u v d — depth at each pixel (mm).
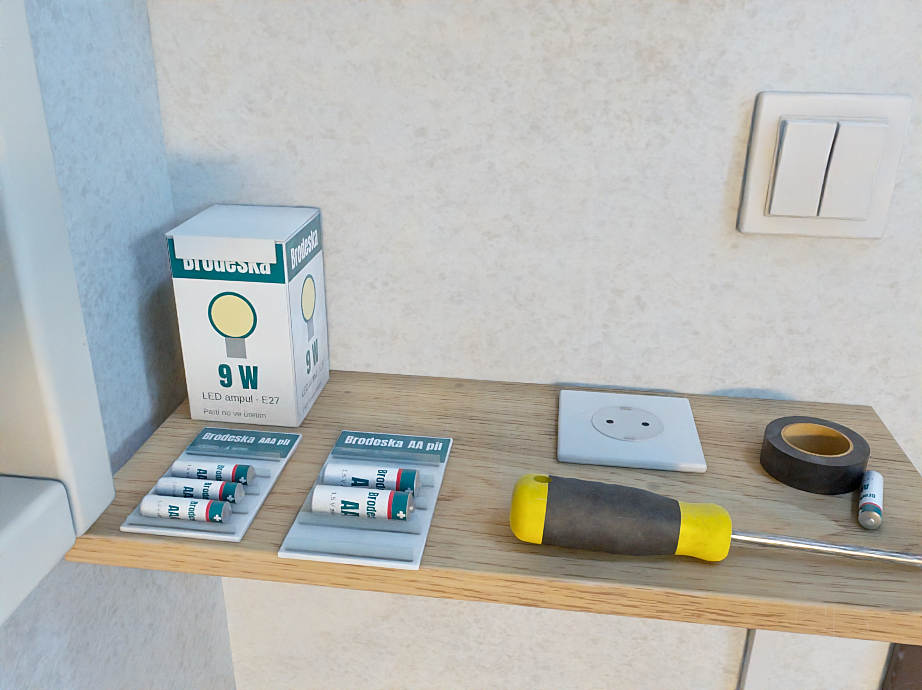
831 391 527
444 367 556
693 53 458
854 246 489
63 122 413
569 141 486
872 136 446
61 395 347
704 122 472
